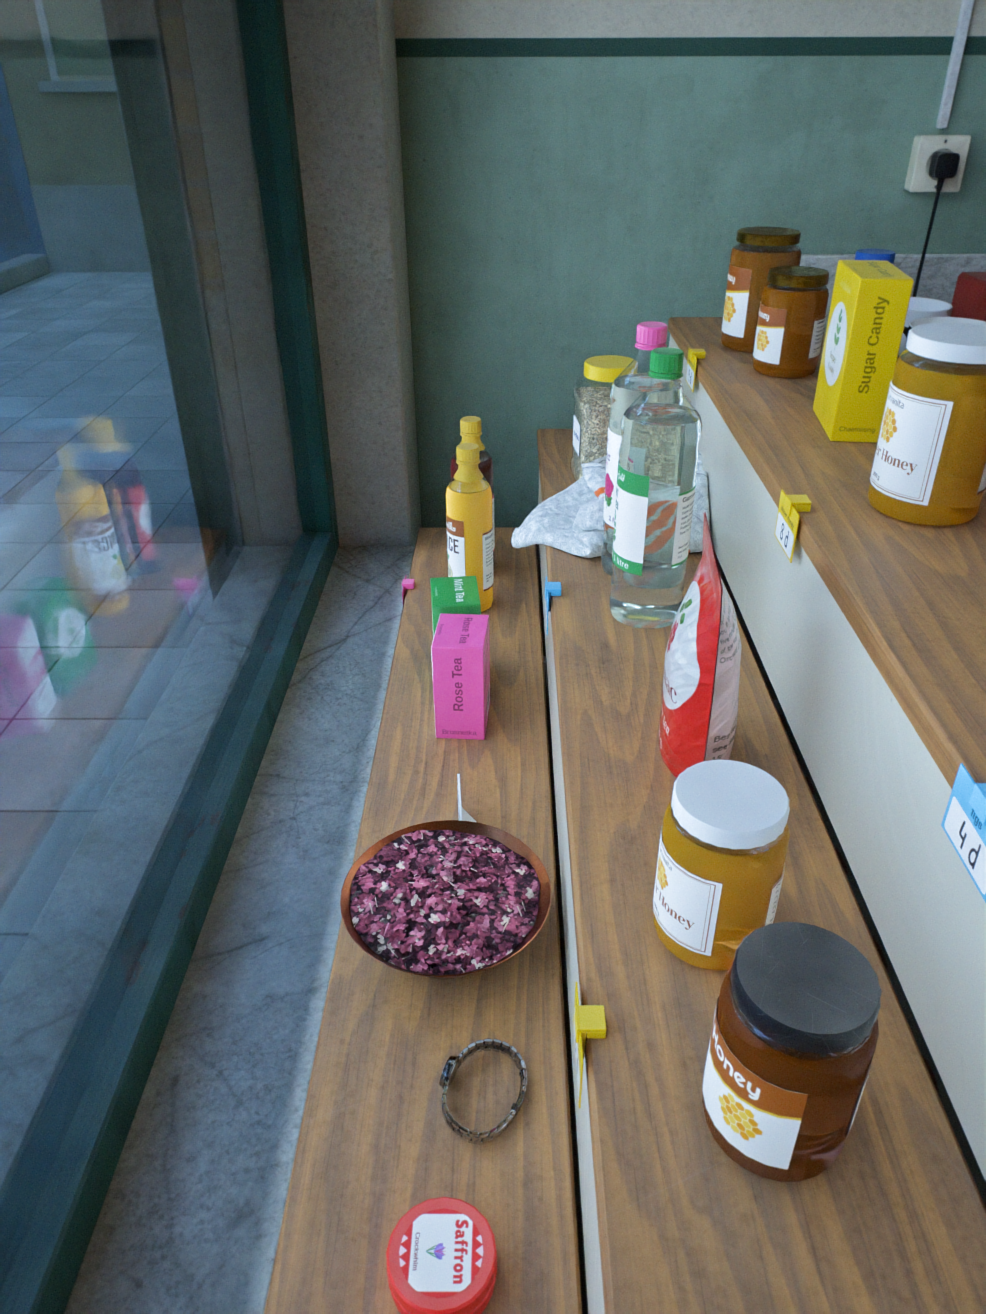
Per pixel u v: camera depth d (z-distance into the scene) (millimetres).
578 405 1319
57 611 2451
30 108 6115
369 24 1297
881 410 964
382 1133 720
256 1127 767
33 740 1977
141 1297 660
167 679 2174
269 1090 795
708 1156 520
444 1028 799
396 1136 718
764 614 946
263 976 895
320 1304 620
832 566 740
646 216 1605
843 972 477
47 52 5946
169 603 2486
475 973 848
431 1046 784
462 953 800
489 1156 705
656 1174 512
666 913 624
